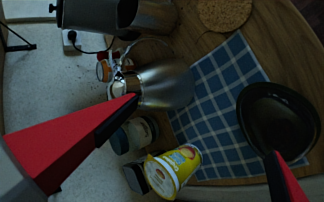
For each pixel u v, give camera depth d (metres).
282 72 0.143
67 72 0.455
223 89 0.223
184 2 0.256
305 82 0.118
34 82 0.378
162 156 0.245
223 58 0.214
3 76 0.324
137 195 0.381
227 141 0.224
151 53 0.363
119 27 0.271
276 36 0.142
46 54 0.438
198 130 0.276
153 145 0.413
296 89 0.129
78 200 0.297
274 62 0.151
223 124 0.229
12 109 0.308
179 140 0.321
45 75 0.408
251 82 0.182
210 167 0.256
